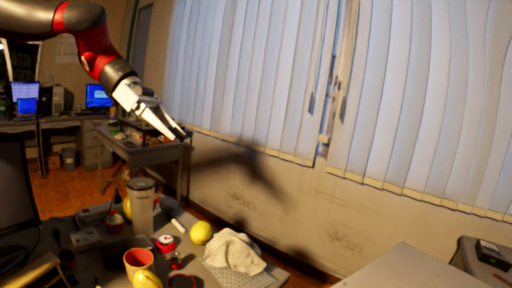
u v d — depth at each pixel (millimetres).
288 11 1386
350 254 1369
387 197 1221
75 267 425
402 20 1019
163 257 614
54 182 2018
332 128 1405
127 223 732
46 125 1934
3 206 335
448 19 849
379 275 500
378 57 1124
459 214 961
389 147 1130
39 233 453
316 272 1514
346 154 1269
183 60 2049
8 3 250
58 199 1748
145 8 2645
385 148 1148
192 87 1986
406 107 1077
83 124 2389
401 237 1175
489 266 557
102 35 398
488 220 825
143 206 653
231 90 1730
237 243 572
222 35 1729
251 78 1601
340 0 1292
